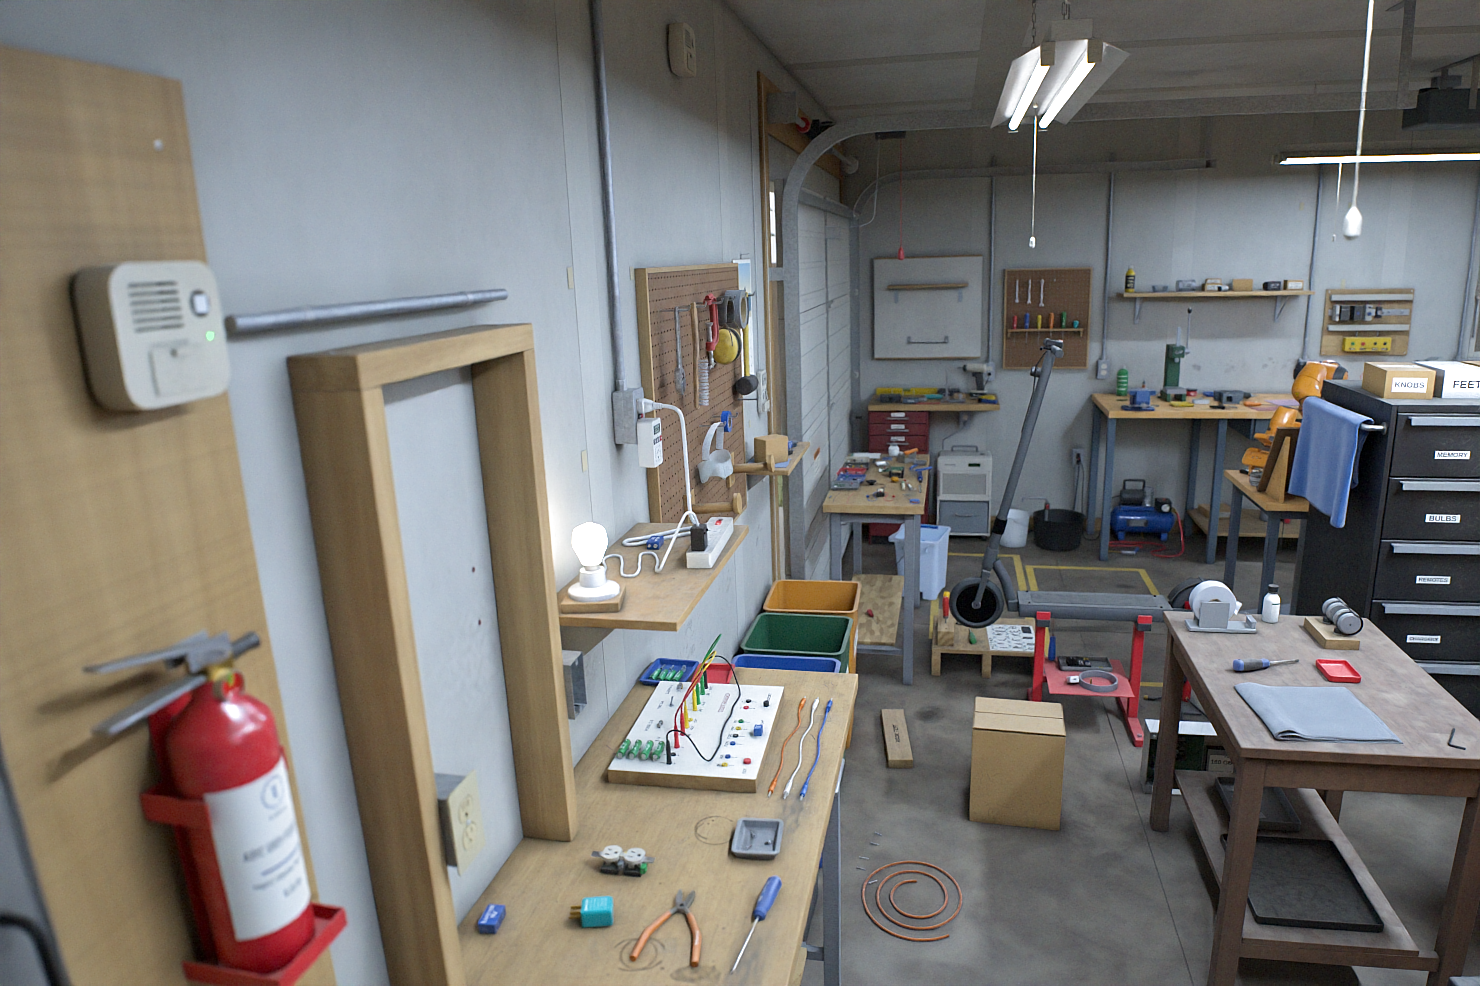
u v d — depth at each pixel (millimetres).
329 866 1075
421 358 1093
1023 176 5759
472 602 1404
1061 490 6192
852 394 6229
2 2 665
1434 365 2958
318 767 1055
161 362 754
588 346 1838
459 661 1369
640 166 2122
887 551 5950
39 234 688
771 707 1951
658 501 2224
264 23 941
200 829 791
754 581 3481
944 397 5952
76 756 728
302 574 1026
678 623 1559
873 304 6152
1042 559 5678
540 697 1503
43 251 692
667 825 1604
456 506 1353
